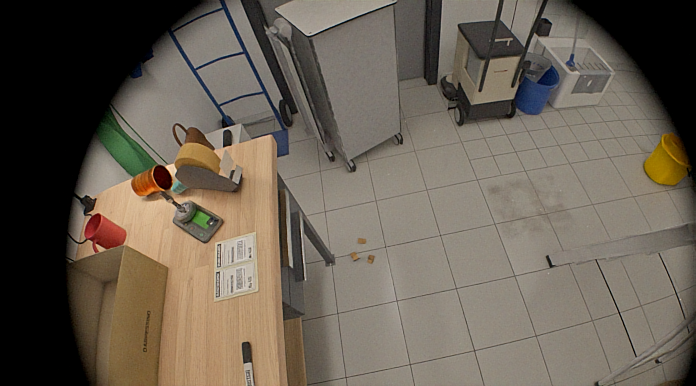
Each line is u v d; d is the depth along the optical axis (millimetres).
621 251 996
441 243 1602
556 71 1723
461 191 1720
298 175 1876
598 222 1568
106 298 660
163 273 655
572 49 1677
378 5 1087
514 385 1296
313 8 1132
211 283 651
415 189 1754
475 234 1605
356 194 1777
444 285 1509
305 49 1196
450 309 1459
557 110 1925
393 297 1508
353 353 1417
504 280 1491
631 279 1425
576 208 1614
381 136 1760
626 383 1237
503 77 1559
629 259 1468
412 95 2080
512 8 1616
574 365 1300
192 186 709
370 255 1599
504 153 1804
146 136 1173
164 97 1323
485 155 1809
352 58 1234
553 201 1643
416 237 1629
